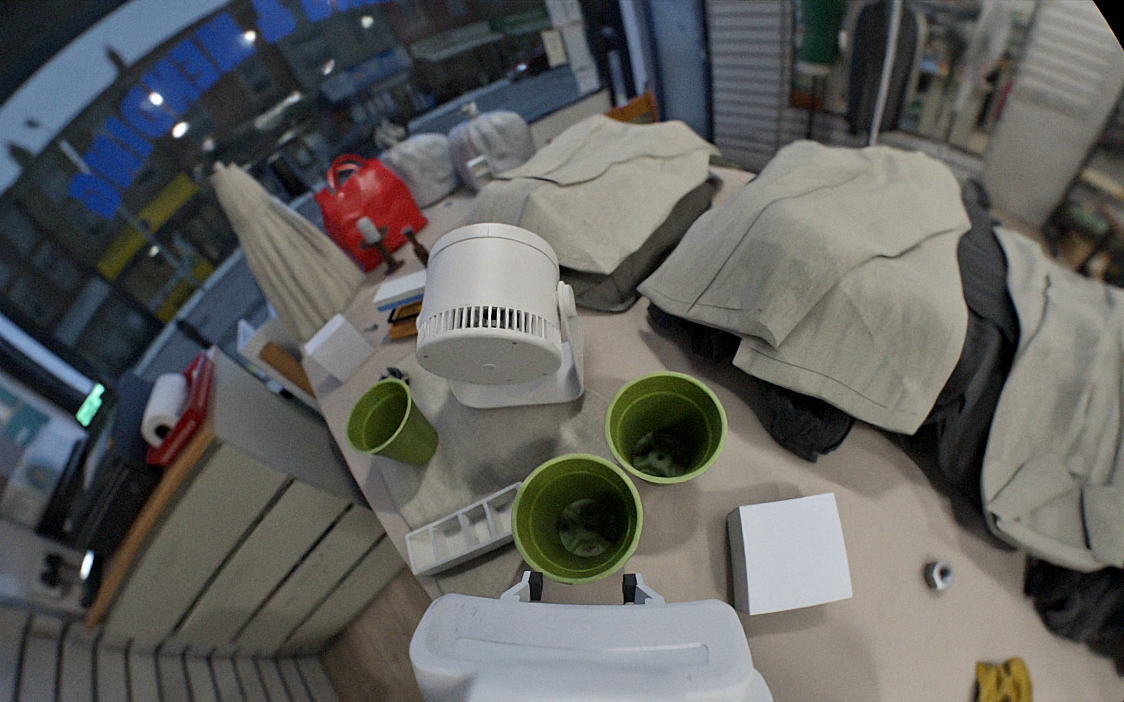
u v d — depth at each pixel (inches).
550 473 12.17
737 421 14.70
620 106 49.13
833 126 58.71
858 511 10.17
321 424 44.29
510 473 16.96
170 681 16.82
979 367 6.56
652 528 13.29
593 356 19.75
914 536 8.35
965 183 38.31
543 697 2.56
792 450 12.59
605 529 13.78
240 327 39.91
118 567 13.78
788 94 61.71
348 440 15.92
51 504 12.55
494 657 5.60
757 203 12.40
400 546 16.21
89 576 12.47
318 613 35.32
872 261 9.23
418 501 17.53
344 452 21.54
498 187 23.88
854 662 6.91
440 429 20.05
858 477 10.92
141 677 14.12
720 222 14.06
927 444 9.49
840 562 8.13
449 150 44.15
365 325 30.47
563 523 14.43
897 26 20.27
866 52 27.59
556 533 13.87
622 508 12.04
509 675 2.88
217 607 22.90
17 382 15.32
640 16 69.34
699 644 5.35
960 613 5.53
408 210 39.98
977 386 6.72
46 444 17.25
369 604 44.64
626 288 21.53
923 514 8.59
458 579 14.32
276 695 27.46
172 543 17.98
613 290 21.87
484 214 24.94
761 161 82.25
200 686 19.60
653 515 13.61
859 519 9.97
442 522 15.00
